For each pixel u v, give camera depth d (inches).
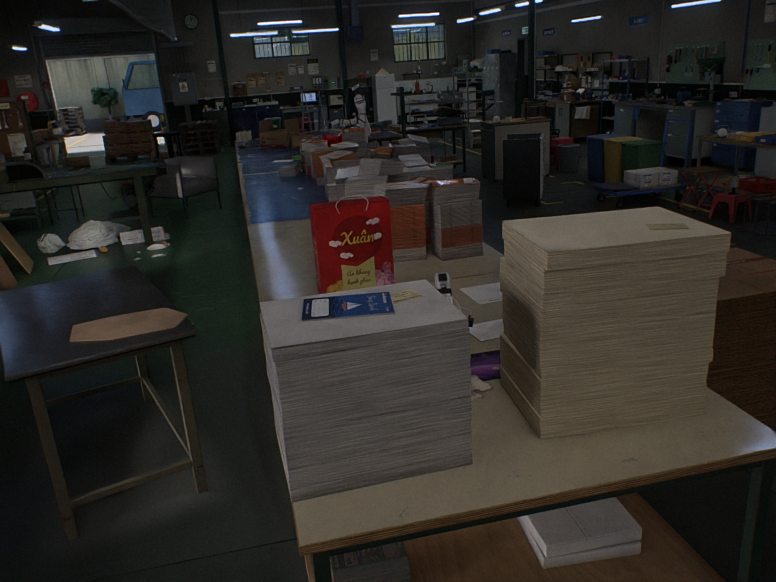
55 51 694.58
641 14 474.54
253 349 181.86
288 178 265.67
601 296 70.49
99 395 161.33
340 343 63.67
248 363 173.37
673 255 68.96
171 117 740.66
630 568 87.27
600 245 67.71
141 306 123.38
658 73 463.31
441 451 70.30
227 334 193.51
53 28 444.09
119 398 159.12
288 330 66.14
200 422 145.63
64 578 102.46
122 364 178.00
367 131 364.98
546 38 616.57
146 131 612.98
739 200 273.13
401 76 782.54
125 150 613.91
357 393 65.58
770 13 364.11
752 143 277.32
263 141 378.13
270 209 209.16
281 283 136.35
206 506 117.21
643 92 484.34
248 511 115.12
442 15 771.95
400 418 67.67
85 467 131.59
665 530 93.63
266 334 68.22
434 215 144.22
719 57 390.99
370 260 118.98
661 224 73.95
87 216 377.04
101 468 130.88
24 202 300.49
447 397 68.57
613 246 67.59
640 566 87.49
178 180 344.34
